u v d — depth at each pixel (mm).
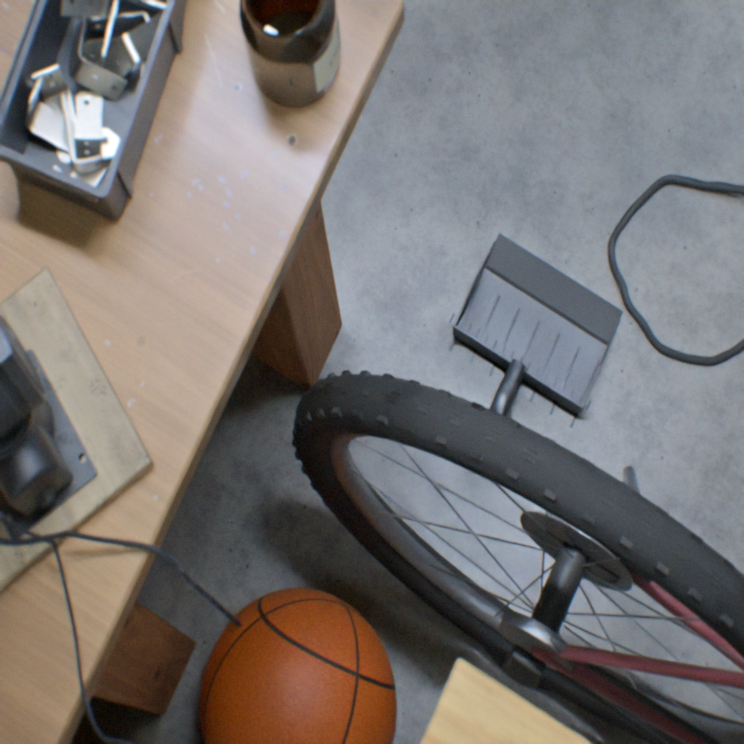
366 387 1746
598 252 2329
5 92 1353
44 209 1418
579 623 2251
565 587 1911
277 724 2003
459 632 2252
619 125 2357
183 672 2245
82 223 1416
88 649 1360
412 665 2247
